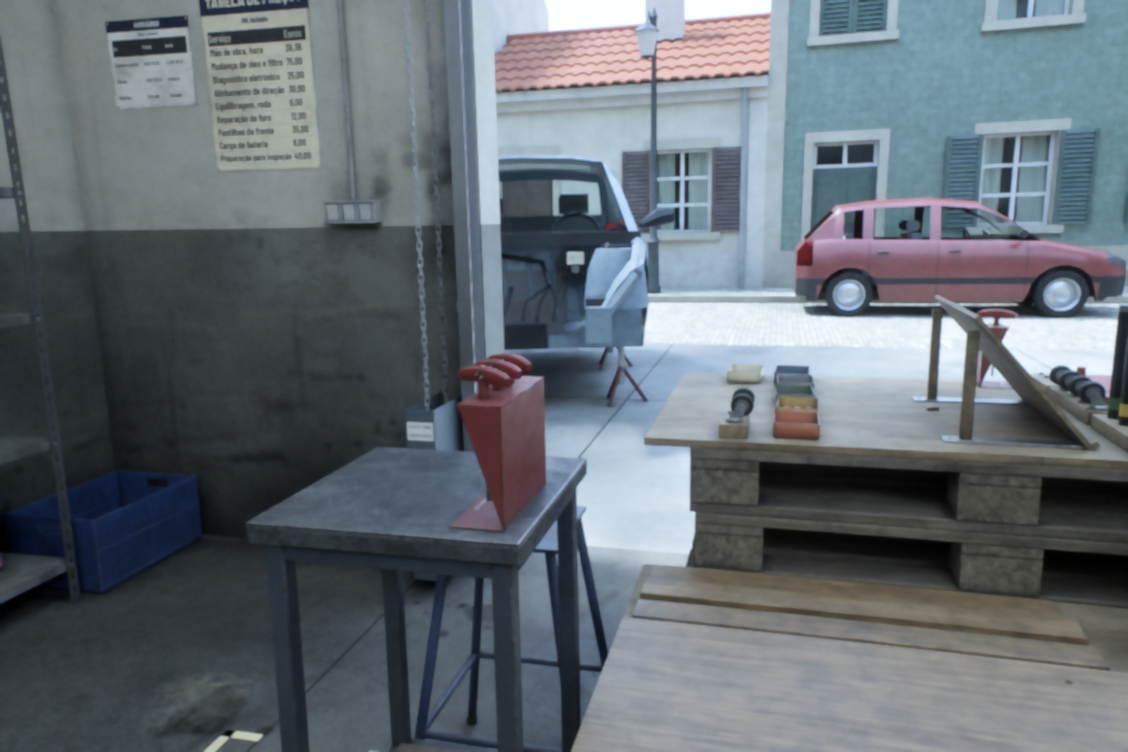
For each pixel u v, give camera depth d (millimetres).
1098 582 1811
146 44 2997
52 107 3066
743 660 1345
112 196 3152
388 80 2795
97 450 3299
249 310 3095
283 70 2882
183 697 2196
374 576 2905
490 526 1127
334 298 2997
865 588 1677
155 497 3042
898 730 1161
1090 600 1647
